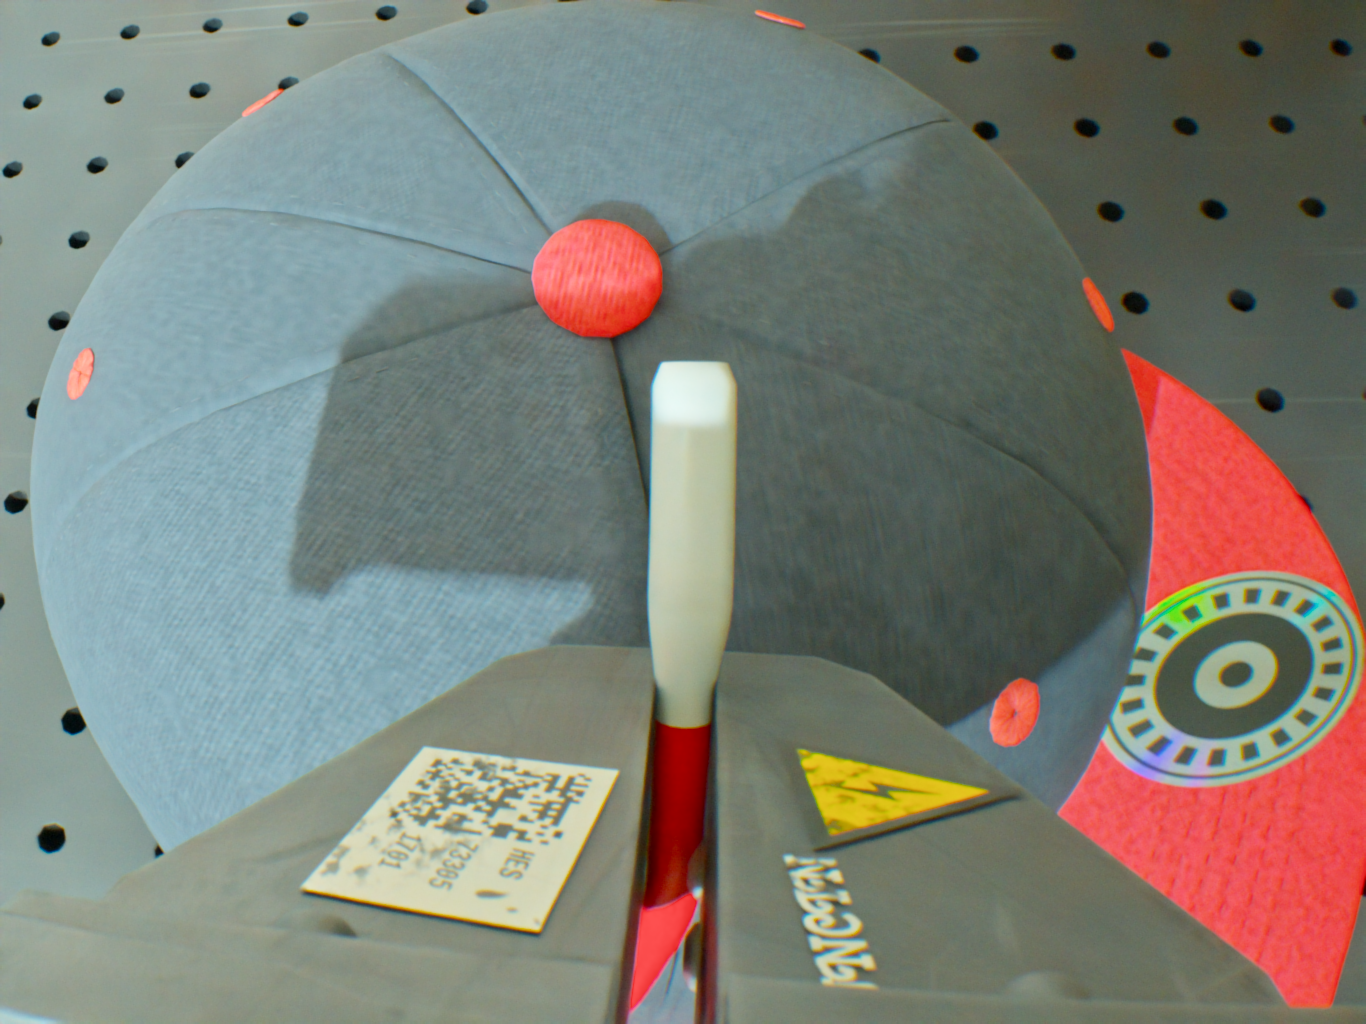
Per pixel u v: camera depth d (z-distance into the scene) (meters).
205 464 0.184
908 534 0.148
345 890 0.087
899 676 0.143
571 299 0.168
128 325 0.209
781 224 0.172
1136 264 0.271
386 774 0.106
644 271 0.167
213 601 0.176
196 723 0.176
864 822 0.090
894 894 0.080
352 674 0.162
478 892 0.085
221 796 0.174
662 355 0.165
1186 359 0.255
